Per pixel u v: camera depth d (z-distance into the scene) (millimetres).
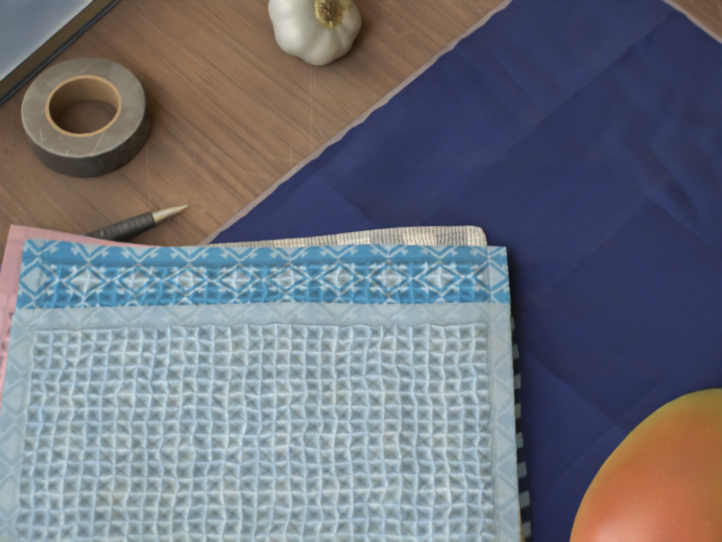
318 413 800
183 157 900
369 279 842
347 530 770
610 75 918
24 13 926
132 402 803
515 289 856
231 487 782
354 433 793
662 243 868
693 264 861
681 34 932
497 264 848
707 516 716
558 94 912
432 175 890
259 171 895
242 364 811
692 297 852
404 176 890
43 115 891
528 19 940
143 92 897
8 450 793
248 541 768
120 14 948
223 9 949
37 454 791
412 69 926
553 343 840
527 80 919
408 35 938
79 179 894
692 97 912
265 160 898
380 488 780
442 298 834
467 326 821
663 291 854
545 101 910
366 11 946
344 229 874
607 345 840
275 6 904
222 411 800
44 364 815
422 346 817
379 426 795
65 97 909
